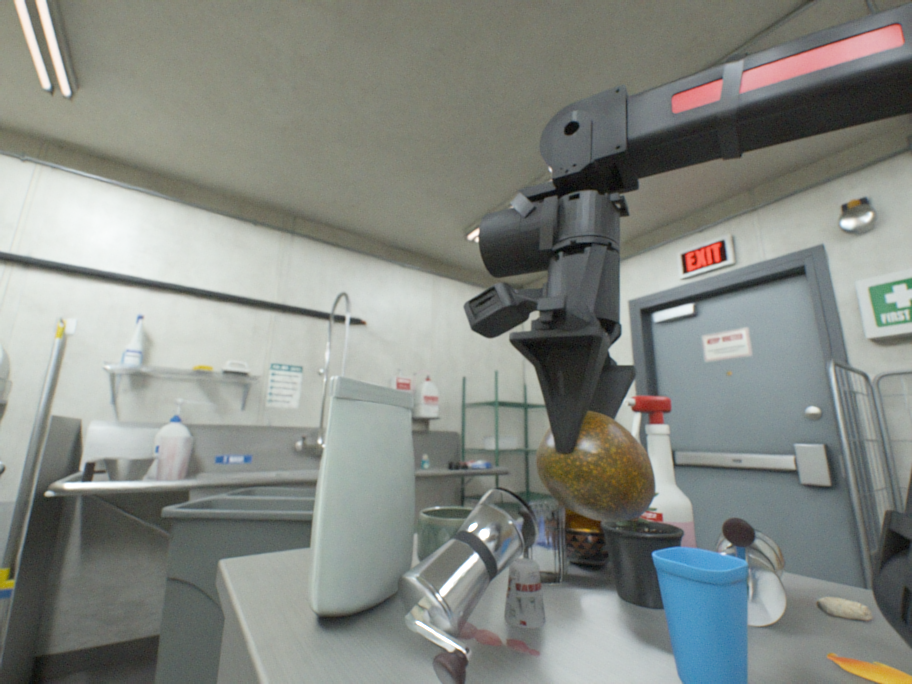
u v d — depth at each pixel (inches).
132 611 77.28
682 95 11.43
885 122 73.43
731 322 97.70
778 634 16.65
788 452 85.06
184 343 90.08
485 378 138.23
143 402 84.06
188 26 58.57
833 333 78.36
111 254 85.32
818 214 83.29
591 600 20.04
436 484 91.37
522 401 146.26
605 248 12.05
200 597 45.20
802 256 84.21
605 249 12.01
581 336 9.63
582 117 12.55
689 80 11.36
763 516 87.03
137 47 61.80
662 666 14.20
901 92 9.37
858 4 53.39
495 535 17.15
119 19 57.44
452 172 90.41
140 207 89.81
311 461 98.78
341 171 90.71
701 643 12.47
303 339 105.30
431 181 93.71
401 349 121.47
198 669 43.65
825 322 79.62
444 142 81.26
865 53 9.25
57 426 62.71
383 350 117.98
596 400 13.57
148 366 78.34
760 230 91.79
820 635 16.53
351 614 17.74
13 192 77.92
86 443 76.08
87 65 64.81
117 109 73.91
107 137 81.03
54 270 79.57
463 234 117.83
